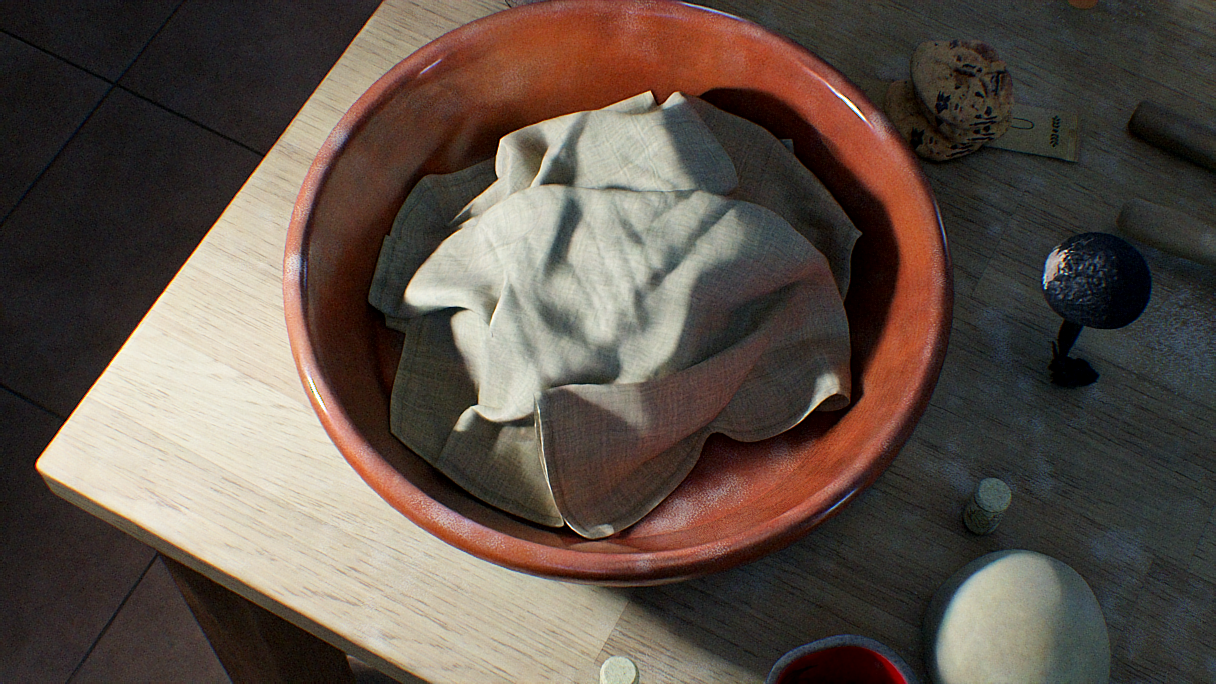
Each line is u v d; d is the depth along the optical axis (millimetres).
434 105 1174
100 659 1937
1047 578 1022
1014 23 1287
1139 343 1170
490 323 1078
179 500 1116
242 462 1128
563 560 1003
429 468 1088
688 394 1087
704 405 1096
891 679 967
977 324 1176
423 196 1183
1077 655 1006
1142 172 1231
